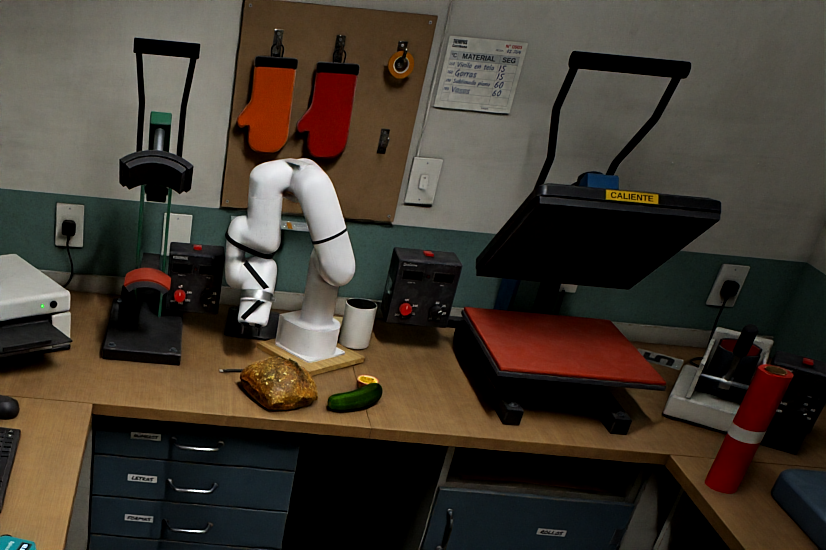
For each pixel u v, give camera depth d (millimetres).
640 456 2221
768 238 2615
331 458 3049
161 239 2678
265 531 2423
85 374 2314
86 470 2343
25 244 2700
